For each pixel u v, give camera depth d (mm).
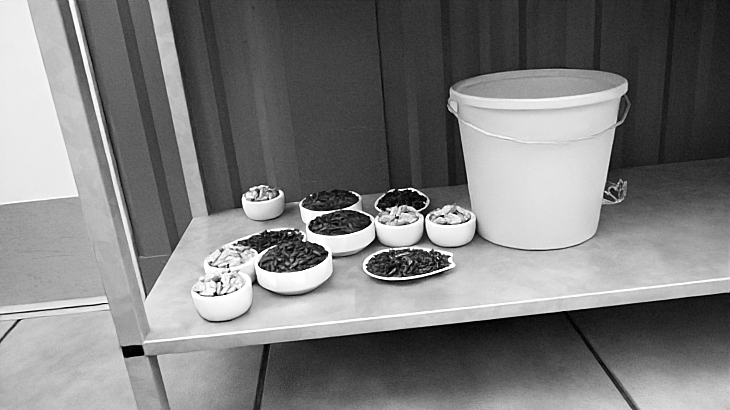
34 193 1303
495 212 979
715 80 1290
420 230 1030
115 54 1204
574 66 1263
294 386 1061
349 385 1050
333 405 1004
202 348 830
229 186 1314
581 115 870
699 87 1302
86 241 1347
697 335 1090
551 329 1154
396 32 1231
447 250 1007
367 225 1024
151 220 1331
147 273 1375
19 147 1266
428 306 842
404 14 1216
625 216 1070
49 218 1323
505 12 1217
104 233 763
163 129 1274
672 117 1326
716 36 1257
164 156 1295
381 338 1179
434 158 1317
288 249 920
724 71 1284
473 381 1029
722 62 1277
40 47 680
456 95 950
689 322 1131
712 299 1197
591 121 881
